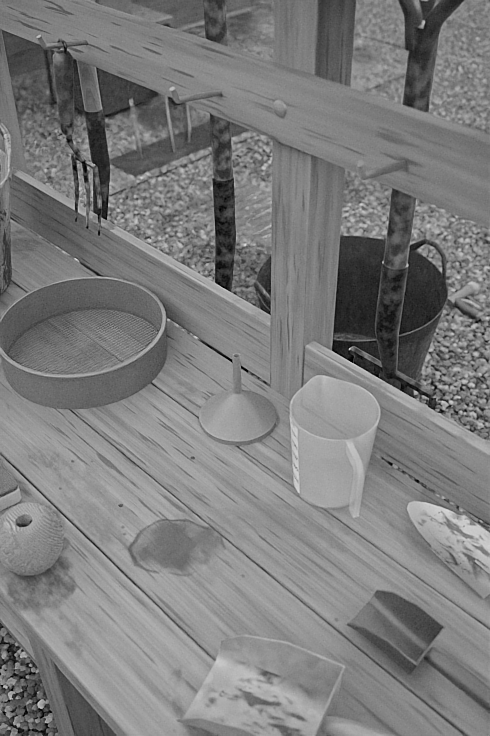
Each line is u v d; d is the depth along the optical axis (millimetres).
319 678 908
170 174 3869
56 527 1048
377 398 1173
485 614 1015
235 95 1066
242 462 1223
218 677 953
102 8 1204
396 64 5011
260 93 1031
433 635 968
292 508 1153
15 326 1445
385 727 905
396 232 1168
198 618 1016
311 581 1057
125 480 1197
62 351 1435
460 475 1118
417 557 1084
